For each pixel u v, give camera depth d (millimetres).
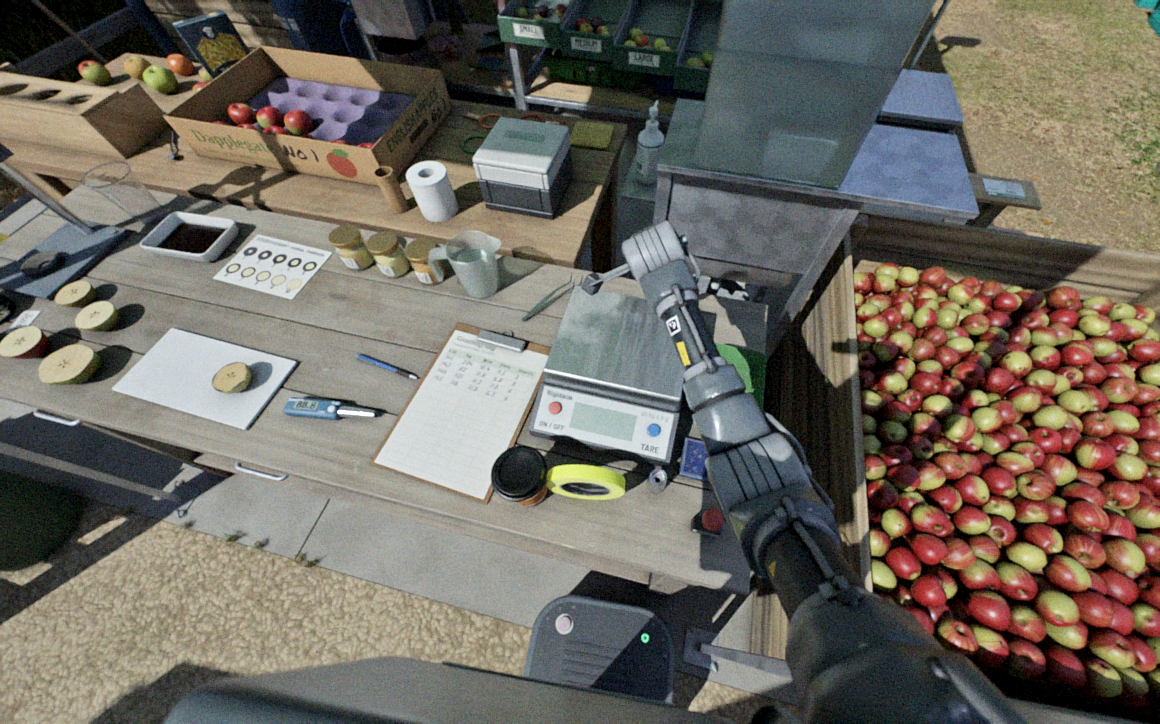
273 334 897
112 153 1189
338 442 776
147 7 2509
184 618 1393
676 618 1398
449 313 927
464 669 233
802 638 261
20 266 972
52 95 1310
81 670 1321
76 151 1216
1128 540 900
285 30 2233
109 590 1433
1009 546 929
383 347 881
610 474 637
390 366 849
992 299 1285
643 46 2084
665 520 709
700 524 678
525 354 868
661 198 994
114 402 815
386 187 1021
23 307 930
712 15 2372
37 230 1052
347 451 768
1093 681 812
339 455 764
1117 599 878
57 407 809
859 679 210
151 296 947
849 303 1112
